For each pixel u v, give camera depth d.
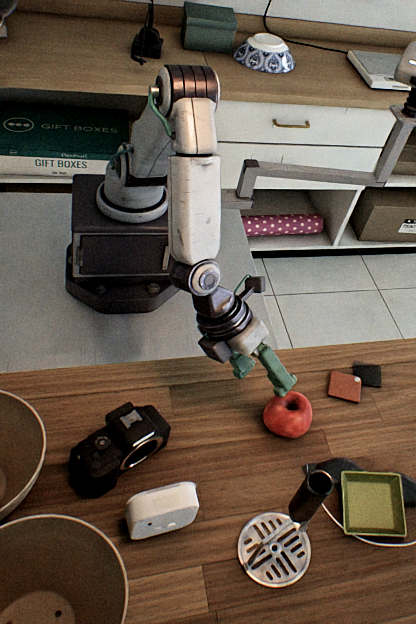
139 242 1.079
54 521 0.664
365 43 2.311
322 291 2.432
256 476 0.859
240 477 0.853
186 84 0.685
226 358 0.780
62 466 0.813
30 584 0.689
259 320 0.777
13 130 1.903
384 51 2.298
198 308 0.764
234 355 0.861
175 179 0.695
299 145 2.039
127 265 1.115
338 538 0.815
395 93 2.020
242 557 0.769
